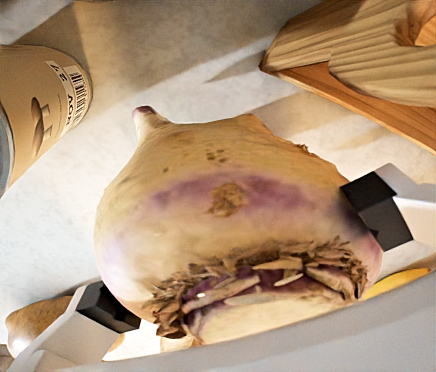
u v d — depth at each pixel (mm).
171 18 160
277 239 71
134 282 76
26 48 126
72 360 80
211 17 161
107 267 81
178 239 71
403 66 61
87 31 158
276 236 71
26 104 95
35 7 146
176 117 194
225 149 85
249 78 185
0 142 85
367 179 73
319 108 199
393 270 301
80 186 212
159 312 71
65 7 148
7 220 222
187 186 75
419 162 230
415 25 69
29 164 113
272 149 86
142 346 336
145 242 72
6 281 258
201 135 94
